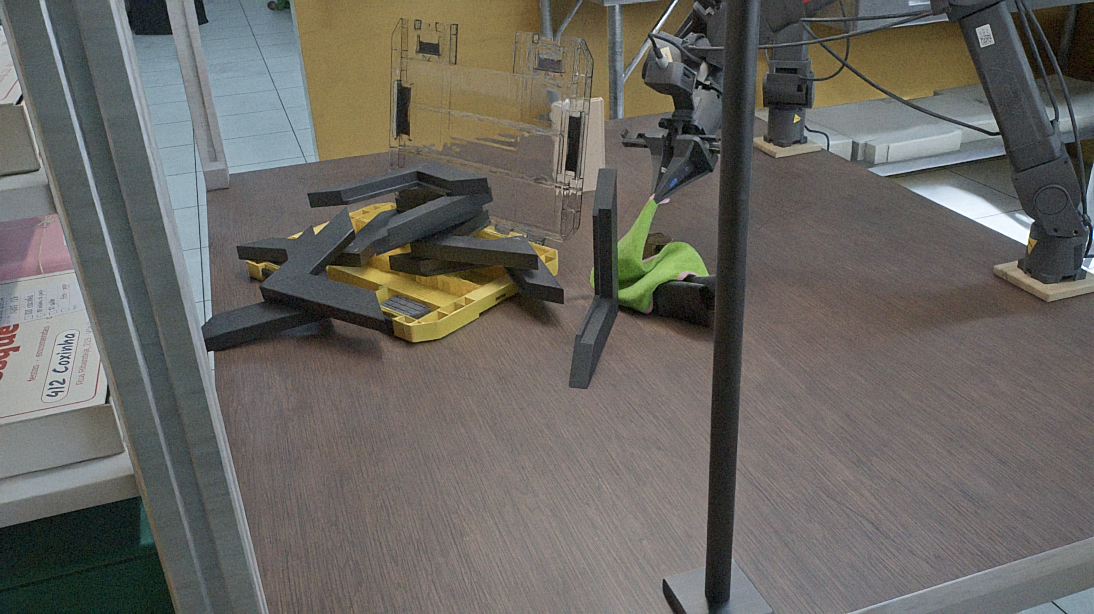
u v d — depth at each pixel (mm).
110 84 386
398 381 1000
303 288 1090
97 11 374
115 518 1135
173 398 460
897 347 1015
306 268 1120
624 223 1366
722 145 536
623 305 1123
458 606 705
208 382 463
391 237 1097
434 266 1179
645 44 2393
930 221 1320
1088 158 3607
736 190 541
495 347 1056
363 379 1007
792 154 1601
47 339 1143
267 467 873
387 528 789
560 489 824
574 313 1121
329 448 896
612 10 2320
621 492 817
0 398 1024
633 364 1009
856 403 922
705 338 1052
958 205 3285
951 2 1007
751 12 498
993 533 749
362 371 1023
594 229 1036
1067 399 912
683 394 951
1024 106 1041
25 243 1440
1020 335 1025
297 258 1137
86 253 410
